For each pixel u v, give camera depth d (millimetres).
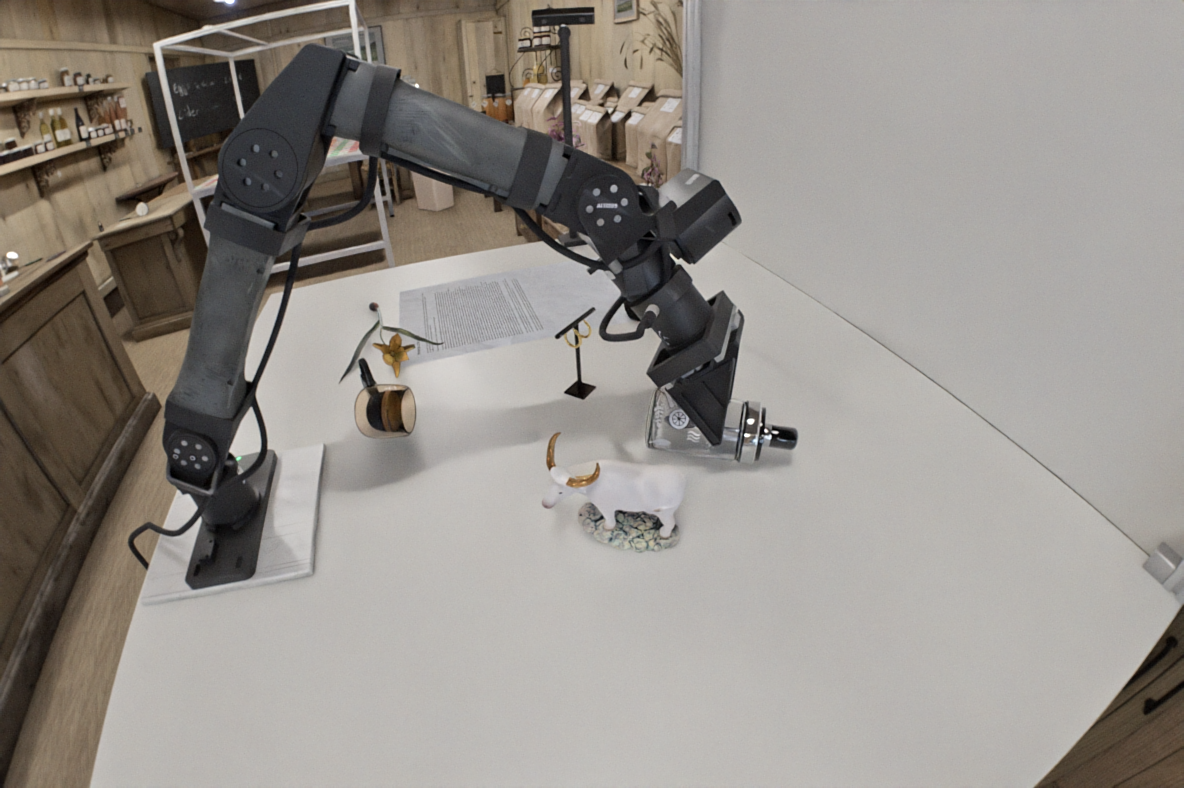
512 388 665
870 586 400
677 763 293
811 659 350
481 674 350
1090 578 366
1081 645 314
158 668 319
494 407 632
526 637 378
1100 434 424
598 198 378
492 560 441
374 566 432
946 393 631
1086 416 438
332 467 541
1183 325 319
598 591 414
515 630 383
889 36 563
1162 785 466
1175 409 338
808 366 694
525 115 3596
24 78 1928
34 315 1294
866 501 482
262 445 436
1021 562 397
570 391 650
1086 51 336
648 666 356
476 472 536
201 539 421
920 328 661
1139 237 345
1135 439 383
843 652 352
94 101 2955
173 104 4161
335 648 360
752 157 944
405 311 872
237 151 273
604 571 431
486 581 422
